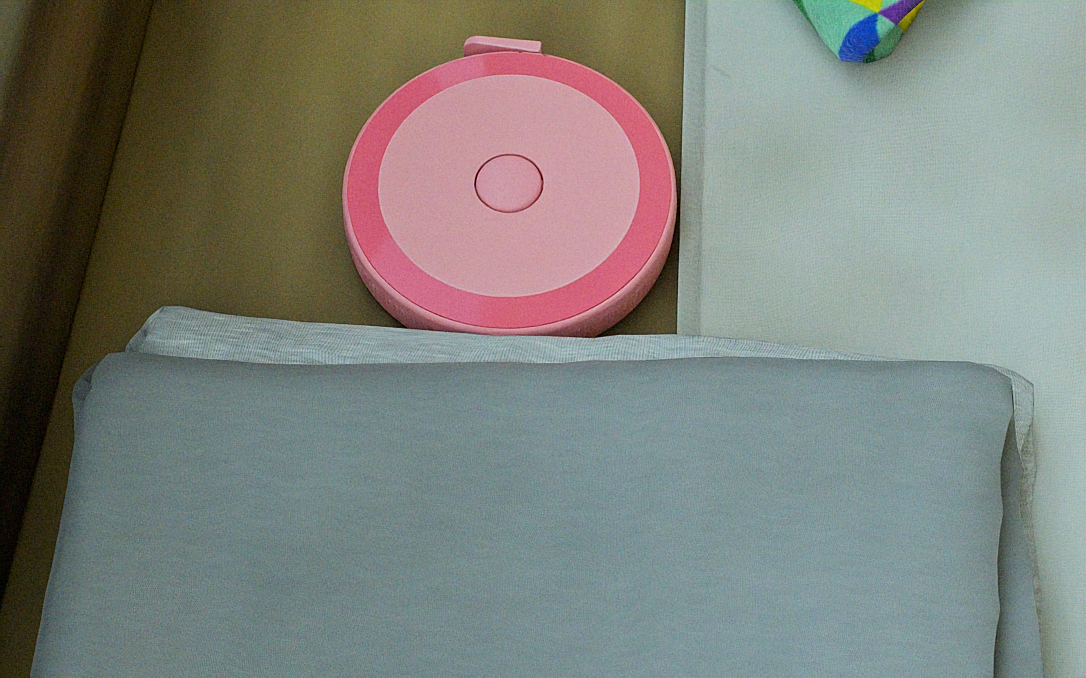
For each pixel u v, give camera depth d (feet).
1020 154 1.654
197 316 1.566
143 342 1.557
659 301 1.623
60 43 1.519
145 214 1.658
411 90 1.651
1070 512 1.535
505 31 1.722
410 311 1.584
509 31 1.722
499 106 1.641
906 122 1.666
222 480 1.451
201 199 1.663
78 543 1.440
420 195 1.611
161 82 1.706
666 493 1.458
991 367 1.492
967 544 1.436
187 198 1.663
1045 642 1.497
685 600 1.447
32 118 1.479
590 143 1.627
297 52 1.716
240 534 1.444
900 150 1.656
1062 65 1.685
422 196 1.610
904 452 1.459
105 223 1.655
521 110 1.640
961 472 1.454
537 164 1.620
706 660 1.432
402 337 1.552
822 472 1.458
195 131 1.687
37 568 1.543
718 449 1.460
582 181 1.614
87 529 1.442
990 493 1.453
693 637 1.439
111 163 1.667
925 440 1.461
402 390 1.479
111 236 1.650
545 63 1.660
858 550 1.442
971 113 1.669
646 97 1.695
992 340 1.591
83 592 1.428
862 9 1.642
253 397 1.470
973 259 1.618
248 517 1.445
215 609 1.437
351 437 1.460
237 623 1.437
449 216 1.603
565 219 1.601
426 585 1.455
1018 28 1.699
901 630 1.414
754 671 1.422
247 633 1.437
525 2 1.732
